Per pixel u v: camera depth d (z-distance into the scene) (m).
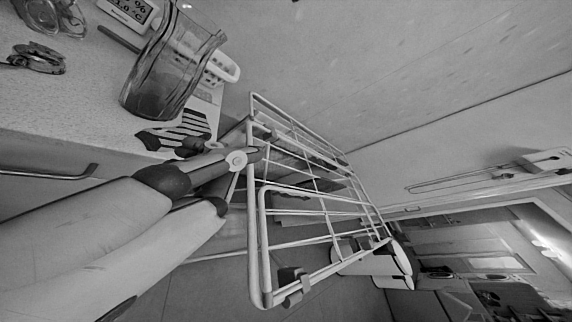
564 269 3.214
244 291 0.981
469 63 0.670
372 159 1.181
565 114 0.737
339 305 1.481
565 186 1.841
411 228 4.415
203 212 0.059
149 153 0.247
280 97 0.701
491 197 2.219
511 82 0.813
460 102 0.909
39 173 0.223
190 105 0.368
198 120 0.351
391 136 1.173
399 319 1.973
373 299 1.933
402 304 2.041
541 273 3.537
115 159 0.269
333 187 0.750
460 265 4.249
